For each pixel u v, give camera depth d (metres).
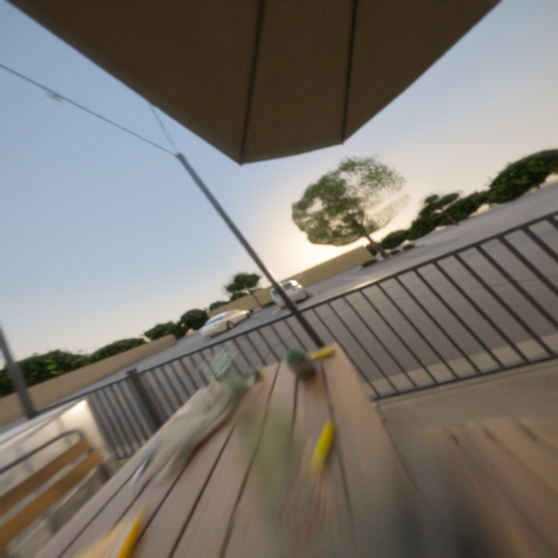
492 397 0.707
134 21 0.456
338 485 0.192
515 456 0.295
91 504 0.317
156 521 0.237
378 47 0.770
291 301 0.936
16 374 1.592
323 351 0.550
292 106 0.849
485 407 0.682
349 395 0.318
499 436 0.329
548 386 0.664
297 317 0.928
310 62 0.731
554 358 0.685
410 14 0.699
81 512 0.308
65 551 0.252
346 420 0.269
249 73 0.687
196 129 0.734
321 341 0.897
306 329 0.916
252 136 0.900
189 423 0.400
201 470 0.290
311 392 0.372
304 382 0.421
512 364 0.722
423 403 0.803
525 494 0.254
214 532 0.197
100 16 0.426
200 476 0.279
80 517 0.298
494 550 0.223
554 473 0.262
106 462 1.116
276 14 0.587
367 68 0.832
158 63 0.533
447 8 0.712
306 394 0.373
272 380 0.500
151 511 0.254
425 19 0.723
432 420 0.715
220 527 0.199
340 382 0.365
